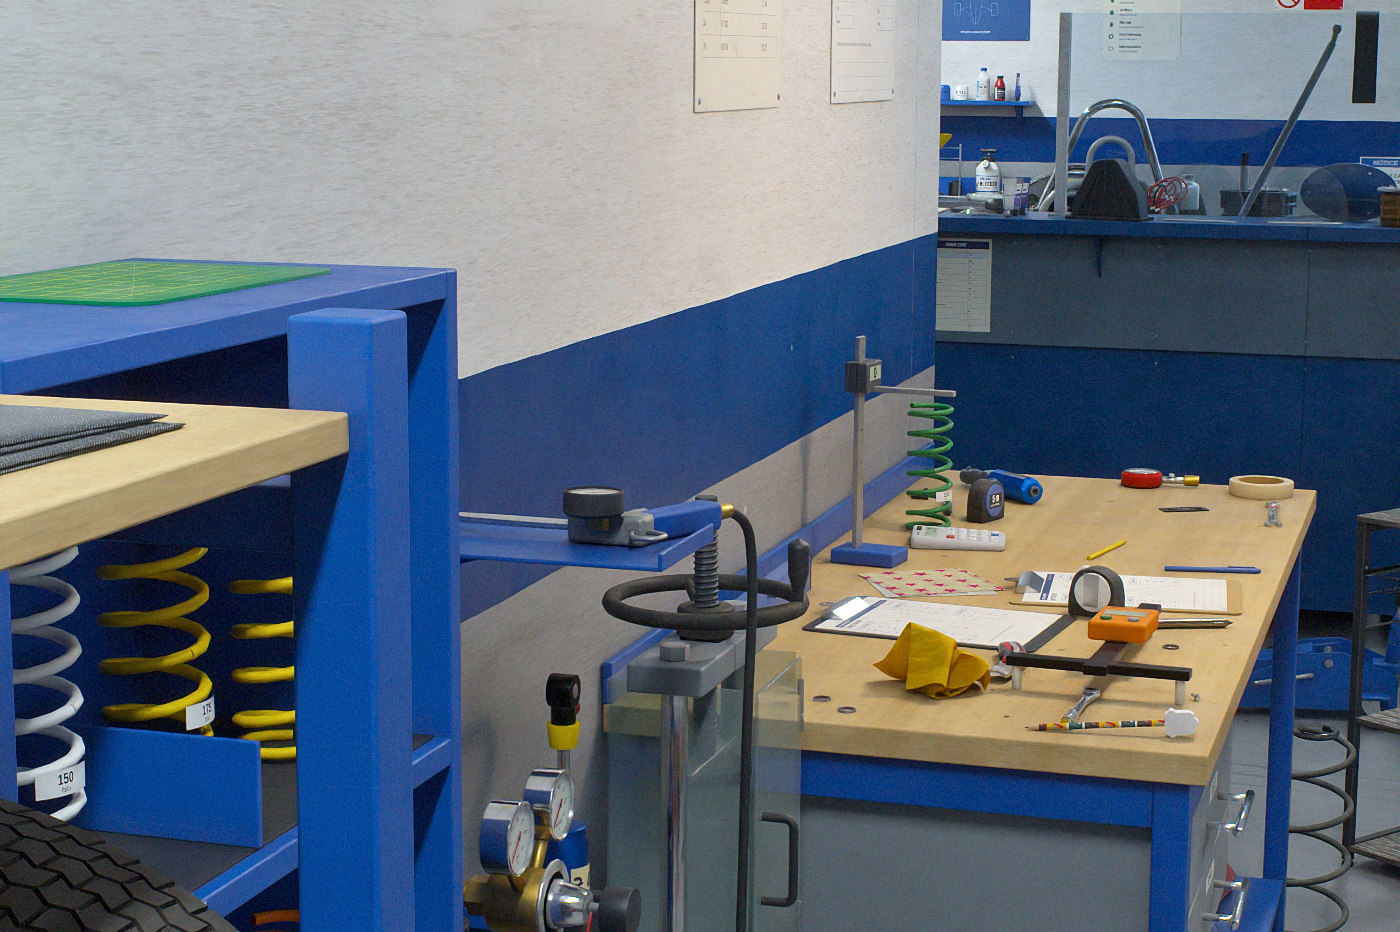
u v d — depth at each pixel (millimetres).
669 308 3110
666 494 3139
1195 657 3185
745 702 2393
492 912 2085
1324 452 7078
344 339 1062
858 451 3748
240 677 1743
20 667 1732
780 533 3671
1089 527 4064
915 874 2920
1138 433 7228
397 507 1094
